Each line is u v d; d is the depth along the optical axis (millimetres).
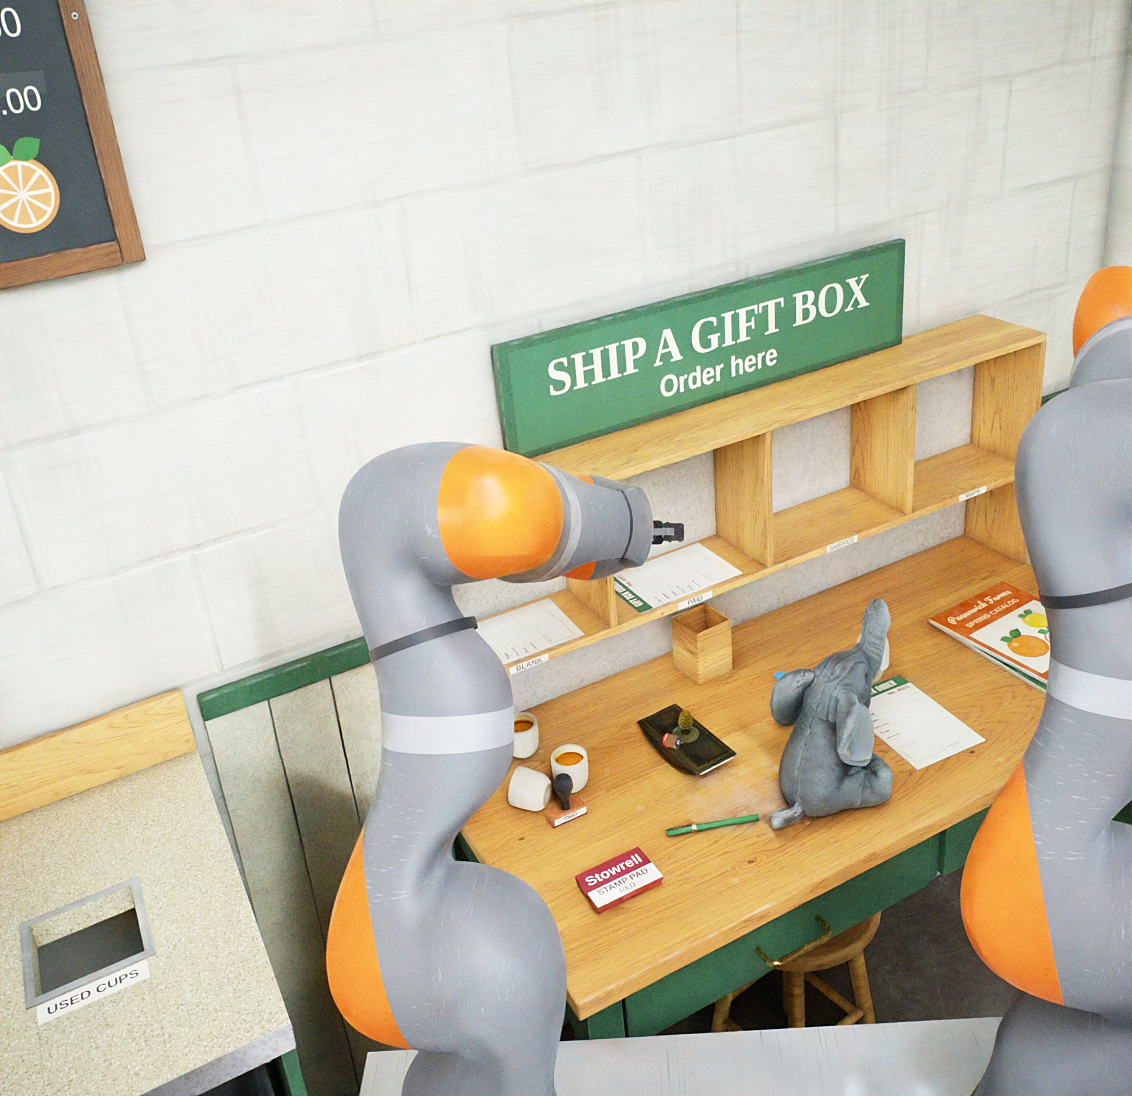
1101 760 1030
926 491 2181
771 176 1920
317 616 1802
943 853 1778
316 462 1715
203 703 1737
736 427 1875
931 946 2471
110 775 1709
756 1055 1439
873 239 2068
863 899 1714
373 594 1113
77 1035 1300
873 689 1991
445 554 1081
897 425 2061
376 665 1121
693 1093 1401
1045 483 1037
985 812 1787
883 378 2000
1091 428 1010
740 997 2406
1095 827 1044
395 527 1090
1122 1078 1092
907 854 1728
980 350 2071
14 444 1509
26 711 1637
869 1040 1441
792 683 1699
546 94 1688
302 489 1719
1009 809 1093
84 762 1683
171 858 1548
